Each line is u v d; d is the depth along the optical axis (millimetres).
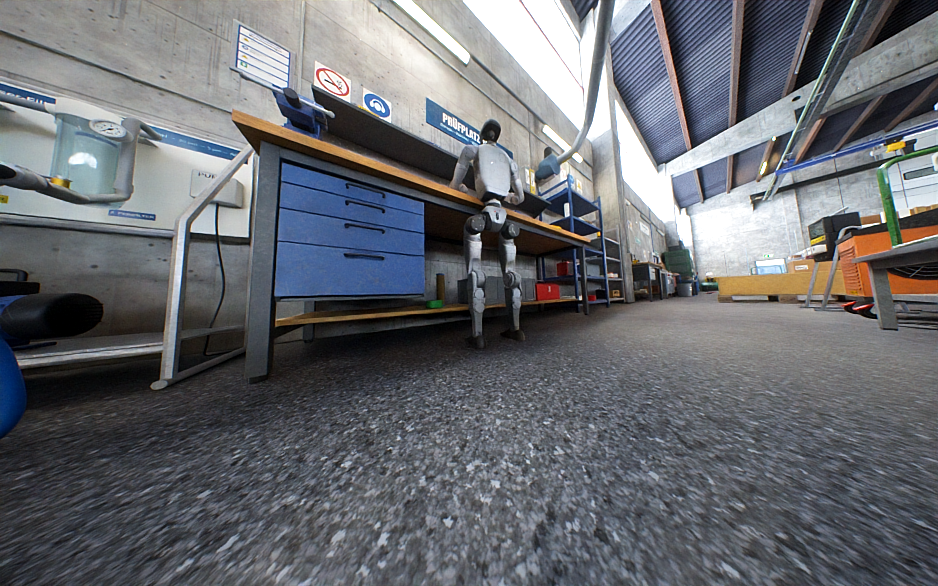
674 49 5098
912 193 8480
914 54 5067
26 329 472
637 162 7264
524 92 2628
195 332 706
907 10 4904
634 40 4794
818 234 1802
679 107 6448
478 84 2130
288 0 1167
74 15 755
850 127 8618
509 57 2479
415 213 869
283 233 596
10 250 653
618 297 3432
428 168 1548
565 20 3974
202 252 897
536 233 1450
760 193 11424
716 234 13254
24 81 689
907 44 5135
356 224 689
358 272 711
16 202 613
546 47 3441
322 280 645
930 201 8207
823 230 1673
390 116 1491
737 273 12479
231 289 941
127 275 779
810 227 1866
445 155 1411
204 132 929
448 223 1298
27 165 627
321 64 1241
